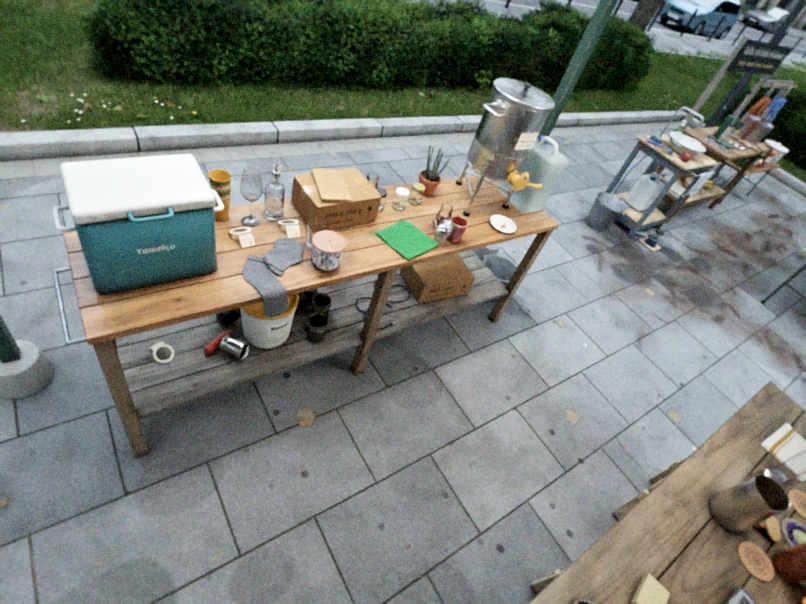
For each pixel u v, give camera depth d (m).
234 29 3.628
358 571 1.706
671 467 2.146
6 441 1.706
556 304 3.160
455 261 2.519
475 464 2.142
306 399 2.156
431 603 1.692
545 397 2.542
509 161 1.985
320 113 4.022
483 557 1.855
